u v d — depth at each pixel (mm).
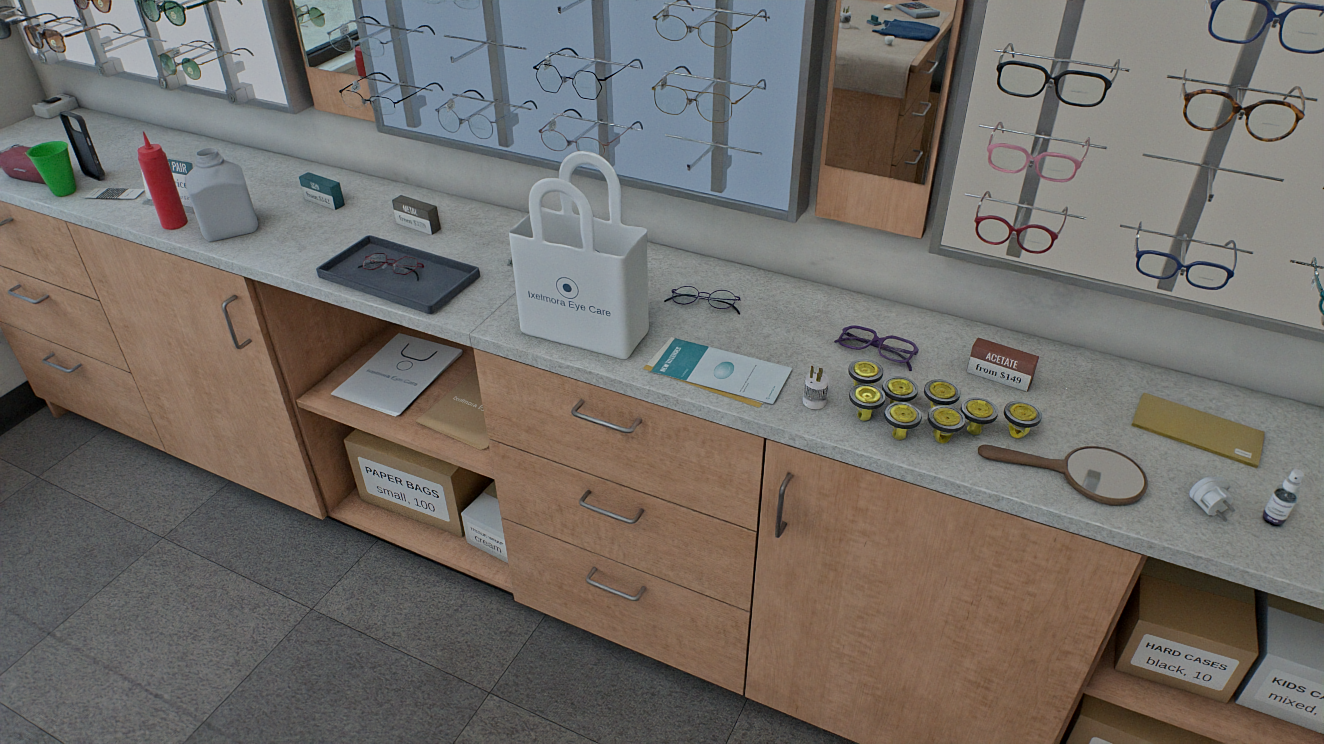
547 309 1559
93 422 2697
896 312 1662
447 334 1648
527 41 1660
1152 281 1399
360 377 2099
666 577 1762
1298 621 1400
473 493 2187
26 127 2373
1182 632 1390
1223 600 1435
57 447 2611
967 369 1519
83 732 1908
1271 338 1426
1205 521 1256
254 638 2097
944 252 1519
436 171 2024
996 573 1387
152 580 2230
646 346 1586
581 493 1735
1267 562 1198
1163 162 1298
